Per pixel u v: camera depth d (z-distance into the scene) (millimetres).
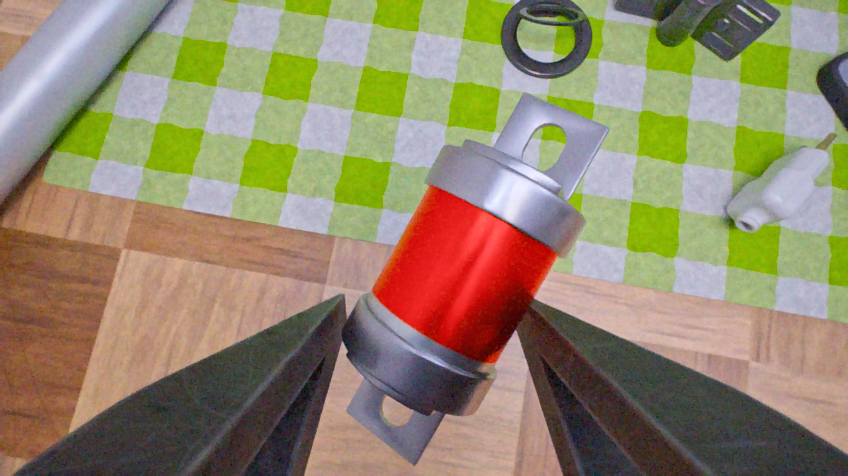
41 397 261
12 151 255
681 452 58
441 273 98
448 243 98
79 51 260
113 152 283
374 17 298
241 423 65
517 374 263
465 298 97
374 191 278
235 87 290
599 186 278
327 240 276
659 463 62
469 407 104
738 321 267
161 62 293
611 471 89
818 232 273
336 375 263
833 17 296
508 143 125
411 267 102
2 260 275
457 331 98
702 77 290
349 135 284
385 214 276
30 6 303
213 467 58
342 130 285
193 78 291
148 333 267
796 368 263
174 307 270
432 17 297
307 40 295
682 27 274
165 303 270
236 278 272
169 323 268
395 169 280
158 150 283
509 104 287
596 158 281
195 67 292
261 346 87
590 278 272
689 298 270
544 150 282
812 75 290
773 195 240
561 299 270
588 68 291
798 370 263
